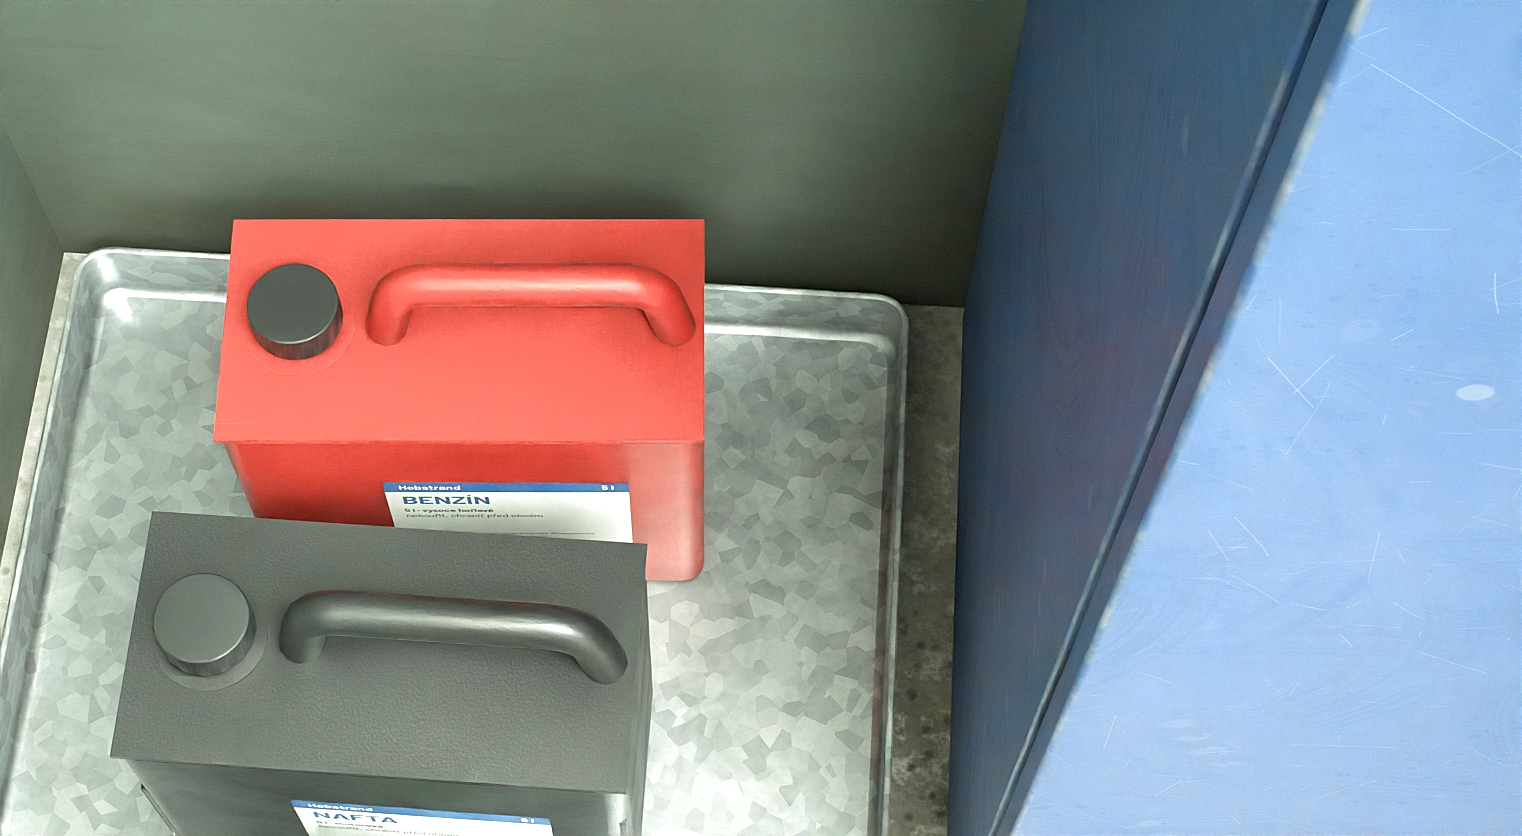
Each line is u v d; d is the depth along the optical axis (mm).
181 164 1435
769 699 1419
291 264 1275
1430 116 536
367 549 1238
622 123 1363
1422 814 1002
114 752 1191
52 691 1416
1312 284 607
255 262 1306
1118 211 834
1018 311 1168
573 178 1421
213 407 1494
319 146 1406
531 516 1354
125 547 1455
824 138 1364
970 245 1461
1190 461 706
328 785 1209
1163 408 726
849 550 1459
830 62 1295
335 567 1233
